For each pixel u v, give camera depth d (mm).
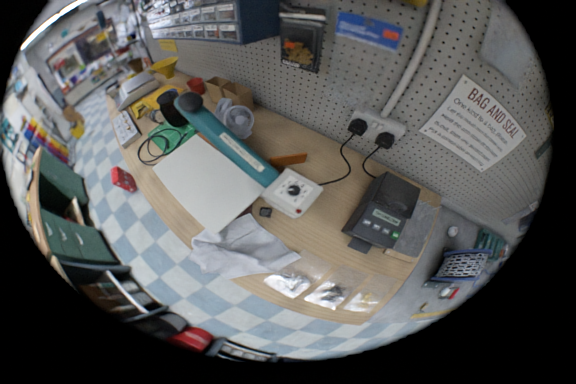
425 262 245
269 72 534
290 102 587
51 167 553
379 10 203
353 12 240
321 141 581
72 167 1180
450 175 325
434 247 279
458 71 177
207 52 652
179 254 845
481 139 197
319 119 560
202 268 274
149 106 731
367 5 209
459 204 332
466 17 83
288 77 502
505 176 139
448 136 275
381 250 300
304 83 482
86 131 1755
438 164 344
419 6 136
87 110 2223
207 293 607
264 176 340
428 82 246
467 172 269
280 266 277
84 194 931
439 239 296
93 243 490
